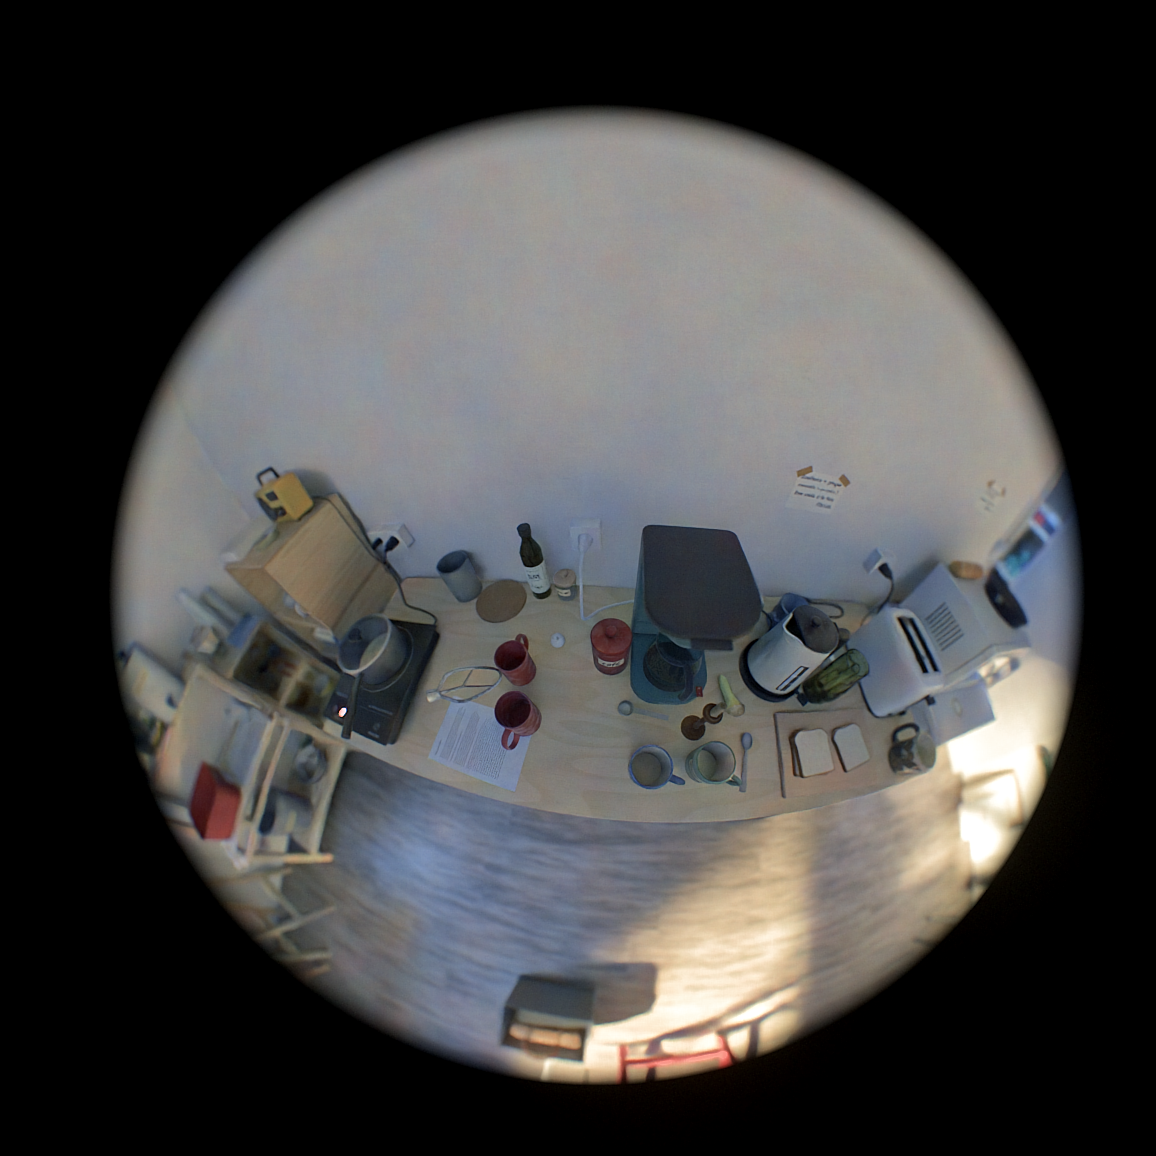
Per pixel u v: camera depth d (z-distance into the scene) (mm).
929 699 345
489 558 815
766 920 581
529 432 497
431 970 424
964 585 385
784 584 755
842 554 622
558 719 570
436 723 558
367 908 566
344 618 676
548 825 969
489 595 807
